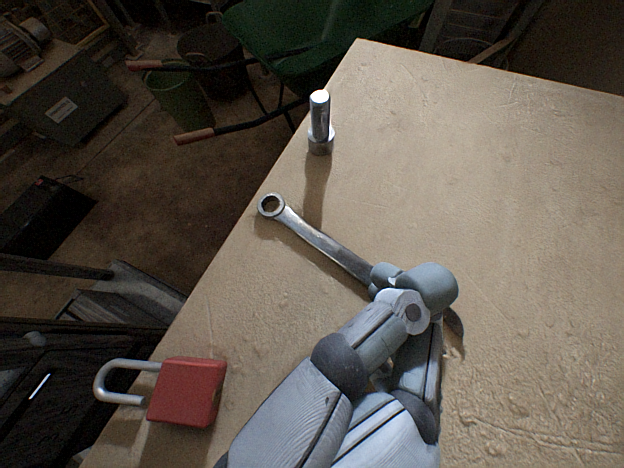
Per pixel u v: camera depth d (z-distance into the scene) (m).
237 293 0.203
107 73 1.796
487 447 0.155
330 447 0.064
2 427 0.336
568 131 0.260
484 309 0.190
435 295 0.091
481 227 0.218
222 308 0.198
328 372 0.075
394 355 0.137
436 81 0.302
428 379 0.082
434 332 0.098
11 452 0.355
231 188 1.314
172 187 1.334
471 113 0.277
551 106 0.276
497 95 0.288
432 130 0.269
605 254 0.203
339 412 0.069
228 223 1.225
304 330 0.189
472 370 0.173
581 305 0.188
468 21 1.299
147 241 1.202
